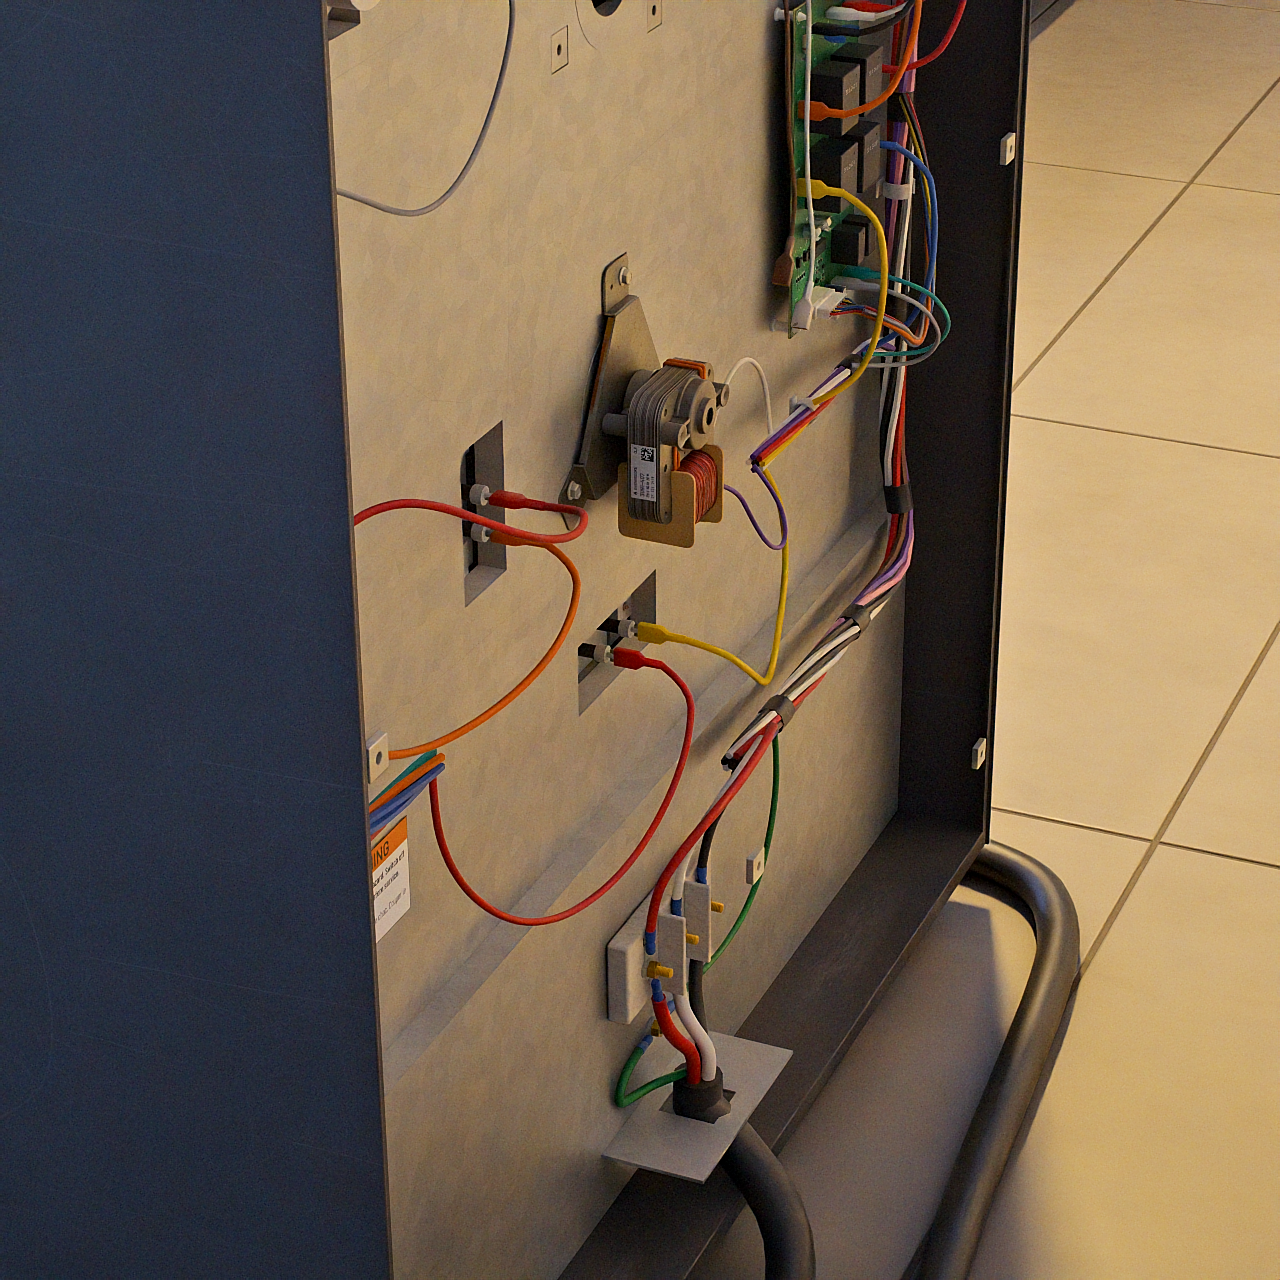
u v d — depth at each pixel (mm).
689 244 1501
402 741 1308
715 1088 1595
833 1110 1745
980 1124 1692
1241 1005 1833
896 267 1734
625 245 1430
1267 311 2794
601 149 1386
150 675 1130
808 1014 1745
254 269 1037
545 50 1315
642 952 1536
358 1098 1176
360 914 1138
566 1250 1548
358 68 1169
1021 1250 1636
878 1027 1816
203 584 1102
